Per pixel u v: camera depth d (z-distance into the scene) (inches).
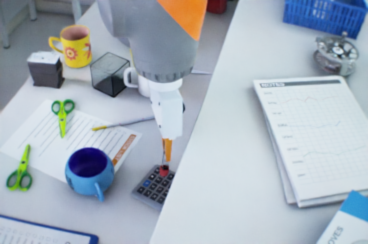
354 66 32.61
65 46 45.98
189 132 41.19
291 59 33.79
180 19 22.82
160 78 25.36
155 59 24.41
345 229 19.28
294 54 34.33
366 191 23.72
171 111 26.13
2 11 97.00
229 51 34.22
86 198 35.33
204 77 47.26
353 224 19.47
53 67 43.23
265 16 38.59
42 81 44.90
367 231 19.14
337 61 30.95
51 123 41.52
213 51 50.89
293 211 23.33
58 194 35.48
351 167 24.79
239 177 25.09
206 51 50.84
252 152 26.52
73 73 47.31
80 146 39.51
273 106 28.59
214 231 22.39
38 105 43.41
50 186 36.04
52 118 42.05
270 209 23.44
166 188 35.64
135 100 44.27
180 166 25.61
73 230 32.85
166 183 35.91
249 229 22.49
